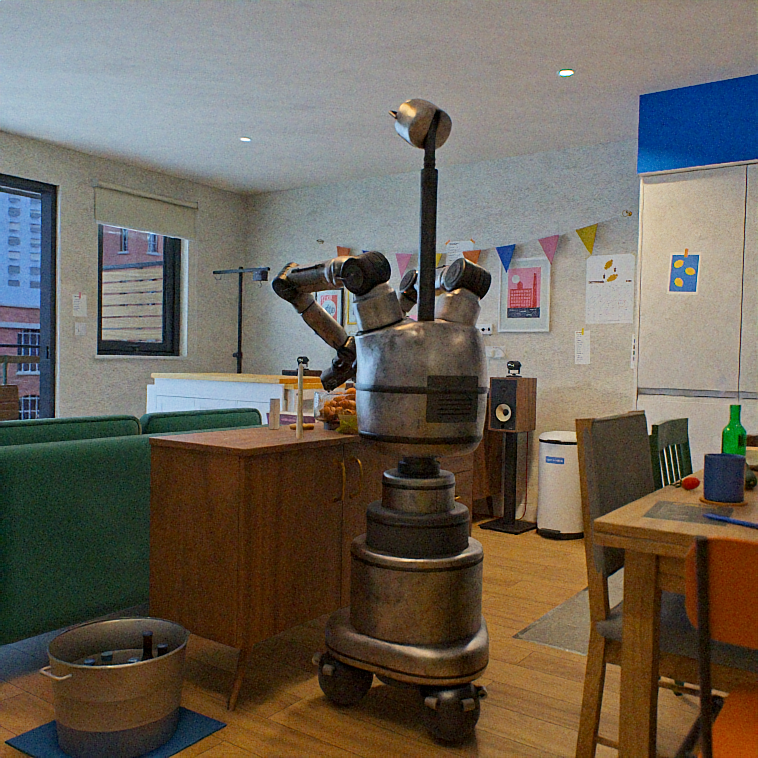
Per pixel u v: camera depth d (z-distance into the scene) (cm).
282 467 227.2
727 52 327.1
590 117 417.5
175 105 412.8
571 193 477.0
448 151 491.8
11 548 231.2
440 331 206.5
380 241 562.0
